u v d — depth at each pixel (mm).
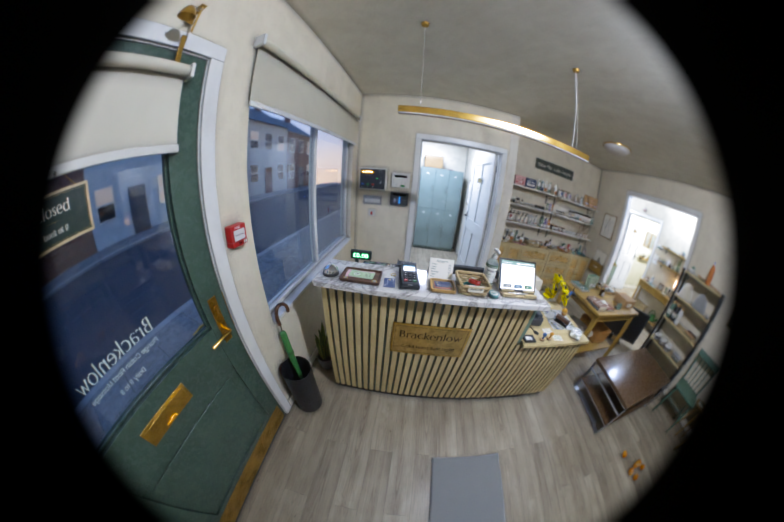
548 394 1231
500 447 896
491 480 669
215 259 584
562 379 1342
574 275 2824
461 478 729
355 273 999
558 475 524
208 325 568
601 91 579
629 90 358
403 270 985
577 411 962
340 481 714
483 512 467
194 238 485
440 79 1381
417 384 1247
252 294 839
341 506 554
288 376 1119
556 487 444
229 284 667
